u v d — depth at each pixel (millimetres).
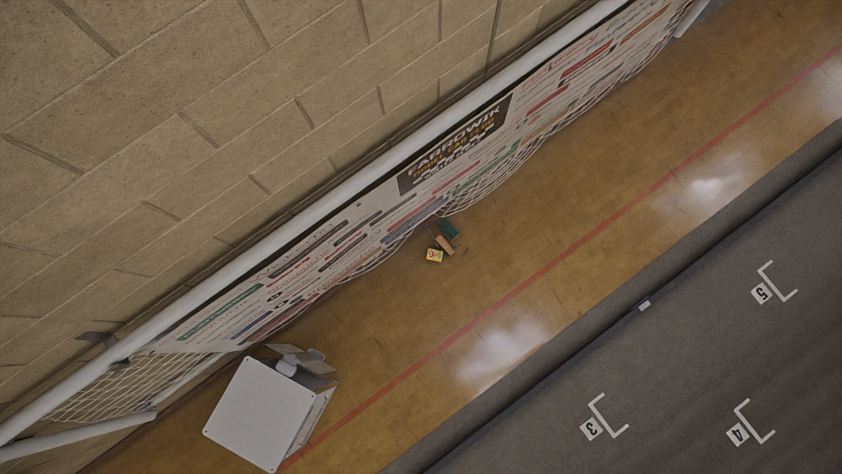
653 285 3896
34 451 2156
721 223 3964
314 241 2109
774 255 3924
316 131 1651
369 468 3716
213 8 987
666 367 3804
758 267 3911
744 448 3713
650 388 3782
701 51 4186
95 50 902
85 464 3538
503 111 2237
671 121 4097
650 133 4083
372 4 1285
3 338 1507
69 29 840
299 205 2076
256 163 1581
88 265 1465
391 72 1636
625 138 4078
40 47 834
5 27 774
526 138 3033
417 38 1561
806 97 4120
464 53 1857
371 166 1971
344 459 3726
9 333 1505
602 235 3962
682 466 3698
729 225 3961
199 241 1780
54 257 1334
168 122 1176
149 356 2473
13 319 1456
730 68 4162
